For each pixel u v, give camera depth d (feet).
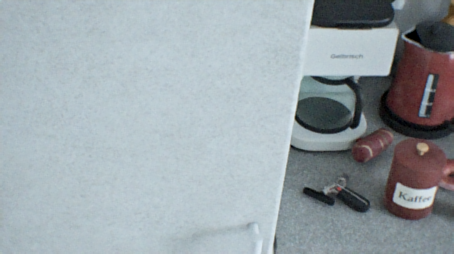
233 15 5.076
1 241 5.935
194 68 5.261
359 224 6.583
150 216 5.889
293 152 7.111
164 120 5.459
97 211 5.838
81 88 5.292
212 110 5.439
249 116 5.481
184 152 5.607
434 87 7.142
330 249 6.438
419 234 6.556
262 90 5.378
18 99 5.309
